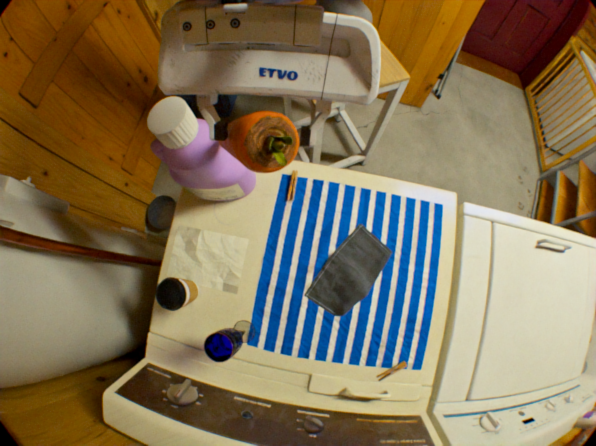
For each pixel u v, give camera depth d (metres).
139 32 1.051
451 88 1.740
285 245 0.585
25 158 0.616
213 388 0.493
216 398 0.463
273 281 0.567
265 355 0.533
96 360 0.539
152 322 0.549
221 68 0.201
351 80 0.204
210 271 0.574
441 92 1.636
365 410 0.495
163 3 1.092
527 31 1.304
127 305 0.635
